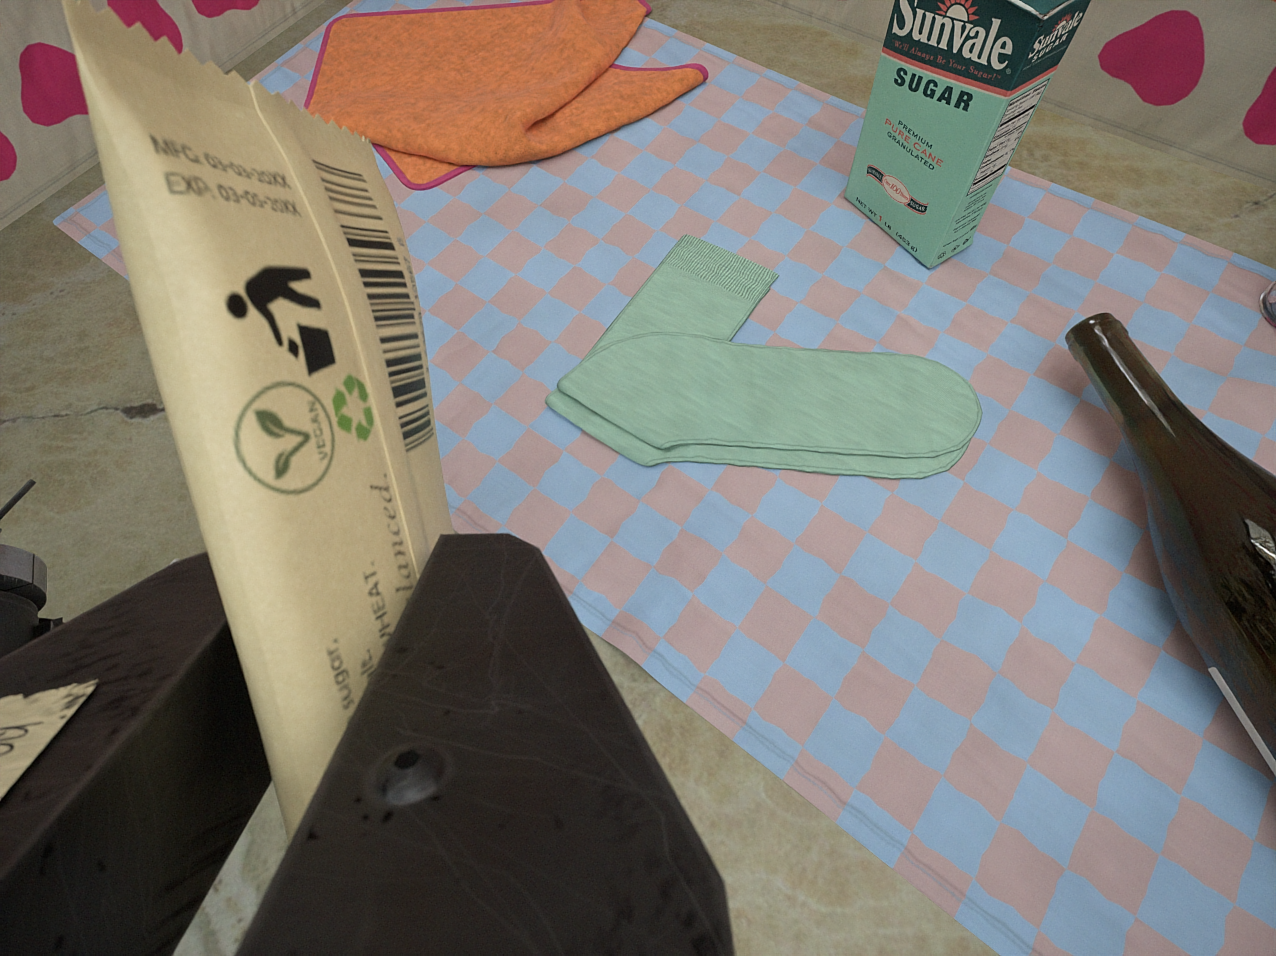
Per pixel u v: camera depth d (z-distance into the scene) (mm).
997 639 392
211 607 91
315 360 88
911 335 489
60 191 610
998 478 439
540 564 99
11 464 493
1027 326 485
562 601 90
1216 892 341
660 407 467
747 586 420
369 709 73
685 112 601
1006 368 472
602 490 454
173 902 77
